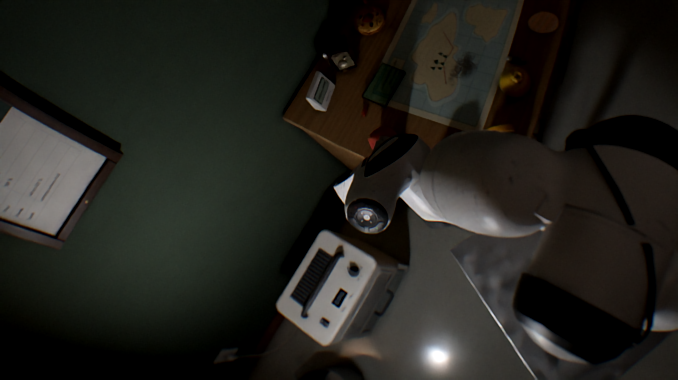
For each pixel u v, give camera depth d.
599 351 0.183
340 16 1.340
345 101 1.121
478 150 0.331
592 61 1.692
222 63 0.964
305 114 1.143
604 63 1.658
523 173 0.288
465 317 1.239
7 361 0.549
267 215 1.232
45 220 0.623
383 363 1.222
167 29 0.819
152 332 0.891
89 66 0.686
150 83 0.806
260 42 1.059
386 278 1.216
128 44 0.749
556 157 0.301
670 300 0.213
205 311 1.062
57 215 0.644
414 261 1.463
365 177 0.619
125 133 0.771
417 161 0.587
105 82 0.719
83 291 0.709
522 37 1.025
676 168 0.233
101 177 0.712
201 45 0.902
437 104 1.005
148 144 0.823
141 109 0.796
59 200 0.646
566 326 0.199
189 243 0.968
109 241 0.761
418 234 1.533
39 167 0.609
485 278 0.740
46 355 0.627
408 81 1.083
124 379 0.817
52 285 0.646
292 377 1.280
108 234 0.758
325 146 1.343
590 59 1.703
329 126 1.088
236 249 1.135
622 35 1.697
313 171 1.405
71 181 0.666
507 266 0.738
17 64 0.571
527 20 1.051
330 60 1.140
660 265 0.202
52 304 0.645
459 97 0.992
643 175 0.238
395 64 1.135
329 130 1.080
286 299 1.107
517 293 0.251
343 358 1.282
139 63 0.777
